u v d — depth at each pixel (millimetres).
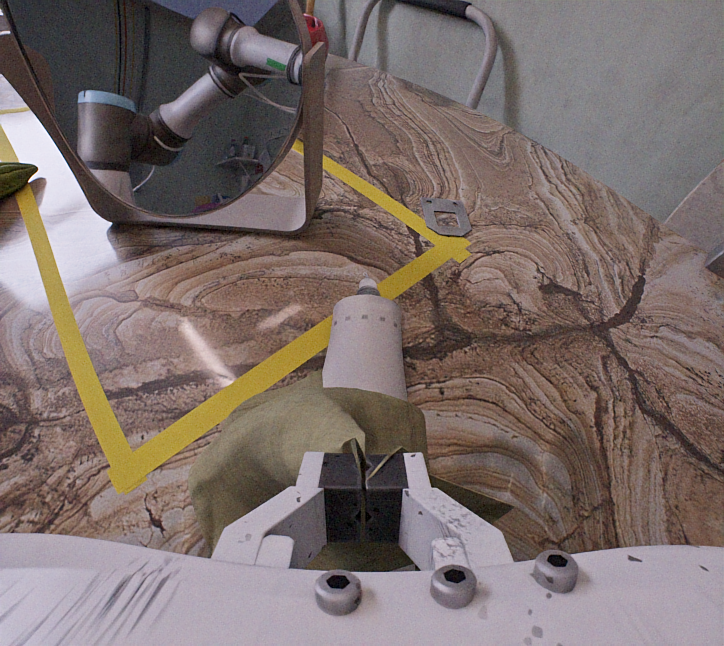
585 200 361
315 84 199
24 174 317
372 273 271
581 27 503
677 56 445
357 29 796
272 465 130
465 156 383
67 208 304
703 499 184
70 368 209
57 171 343
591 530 173
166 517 166
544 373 232
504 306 262
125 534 158
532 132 692
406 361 232
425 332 245
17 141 380
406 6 711
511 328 252
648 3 442
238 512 156
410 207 320
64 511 160
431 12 679
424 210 316
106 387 205
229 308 246
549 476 192
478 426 209
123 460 180
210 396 209
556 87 591
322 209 310
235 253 275
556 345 246
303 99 194
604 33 487
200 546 160
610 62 501
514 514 180
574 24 508
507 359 237
